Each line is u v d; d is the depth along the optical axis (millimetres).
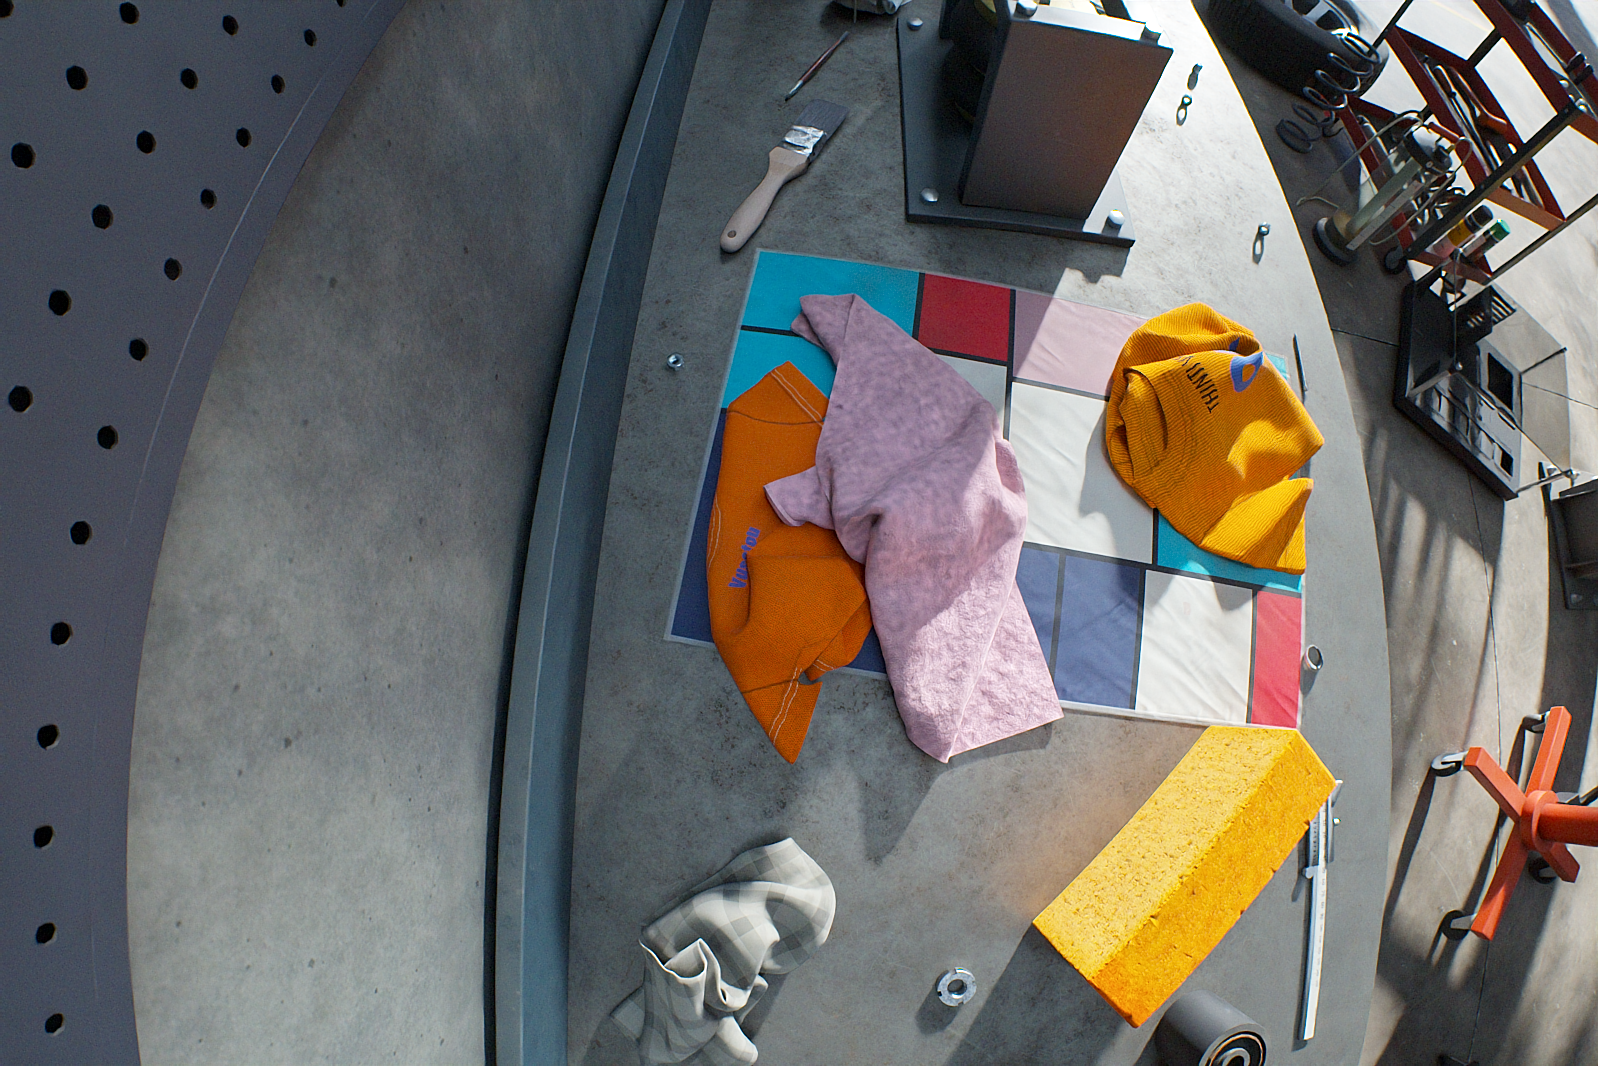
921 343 474
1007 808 393
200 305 124
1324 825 367
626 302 459
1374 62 1178
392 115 206
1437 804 1120
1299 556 415
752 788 405
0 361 71
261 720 174
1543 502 1282
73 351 89
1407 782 1145
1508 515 1282
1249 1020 296
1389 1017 995
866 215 508
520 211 333
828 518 425
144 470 114
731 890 367
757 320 485
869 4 575
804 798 402
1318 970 339
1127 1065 340
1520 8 789
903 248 498
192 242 117
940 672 399
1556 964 933
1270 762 300
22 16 51
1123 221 478
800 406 463
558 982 358
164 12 84
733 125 544
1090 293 482
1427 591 1254
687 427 467
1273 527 407
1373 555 416
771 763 409
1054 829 388
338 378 208
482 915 322
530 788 336
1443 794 1124
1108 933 299
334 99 154
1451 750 1149
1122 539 431
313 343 191
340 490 216
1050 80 352
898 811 397
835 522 404
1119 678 408
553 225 380
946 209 493
